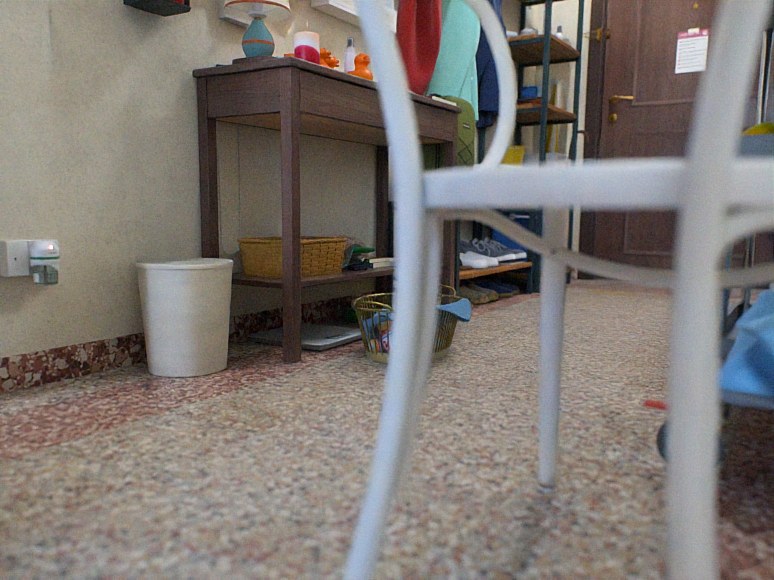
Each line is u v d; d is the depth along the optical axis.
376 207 2.749
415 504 0.968
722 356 1.243
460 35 2.955
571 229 3.836
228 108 1.869
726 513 0.956
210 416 1.365
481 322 2.528
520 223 3.509
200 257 1.988
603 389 1.600
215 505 0.960
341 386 1.602
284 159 1.777
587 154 4.031
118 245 1.752
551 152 3.917
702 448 0.509
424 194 0.690
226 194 2.057
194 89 1.925
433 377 1.695
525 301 3.121
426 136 2.365
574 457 1.159
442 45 2.950
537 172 0.562
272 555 0.825
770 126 1.224
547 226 0.948
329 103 1.884
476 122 3.394
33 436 1.245
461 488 1.025
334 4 2.310
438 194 0.657
